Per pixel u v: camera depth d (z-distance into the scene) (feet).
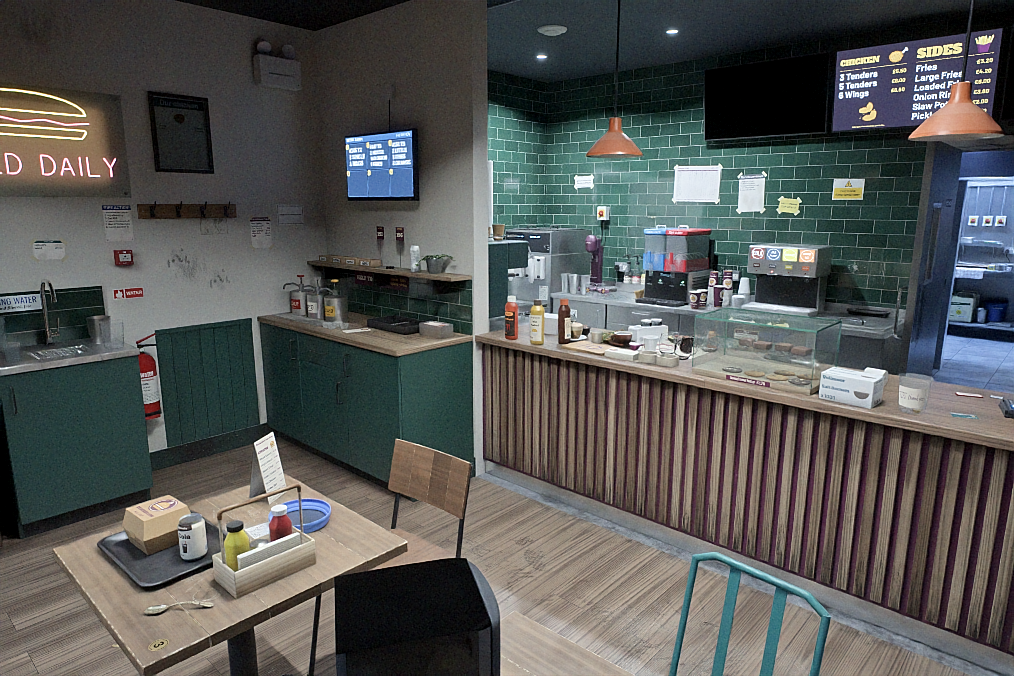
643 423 10.653
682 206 18.642
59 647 8.244
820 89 15.364
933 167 11.921
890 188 15.058
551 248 19.366
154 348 13.384
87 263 12.291
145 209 12.841
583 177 20.805
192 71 13.190
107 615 4.969
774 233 16.997
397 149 13.190
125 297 12.850
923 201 12.056
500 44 16.189
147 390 12.876
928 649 8.275
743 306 16.231
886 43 14.240
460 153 12.393
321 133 15.454
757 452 9.395
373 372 12.109
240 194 14.261
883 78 14.456
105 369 11.247
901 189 14.912
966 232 28.962
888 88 14.446
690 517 10.335
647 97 18.881
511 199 20.700
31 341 11.771
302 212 15.410
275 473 6.977
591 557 10.400
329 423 13.470
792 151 16.396
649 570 10.037
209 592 5.268
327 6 13.126
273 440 7.017
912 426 7.856
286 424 14.773
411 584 3.404
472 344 12.885
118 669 7.860
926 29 14.151
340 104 14.768
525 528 11.321
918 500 8.122
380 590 3.350
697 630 8.626
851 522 8.648
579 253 20.436
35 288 11.743
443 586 3.388
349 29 14.141
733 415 9.562
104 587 5.331
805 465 8.951
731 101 16.835
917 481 8.099
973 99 13.498
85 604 9.128
